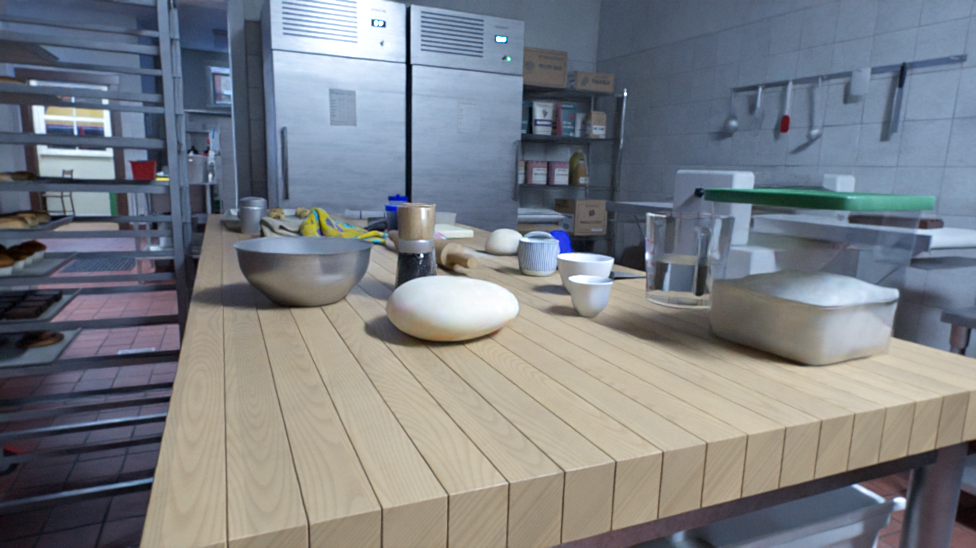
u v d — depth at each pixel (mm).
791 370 654
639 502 452
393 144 3567
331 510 362
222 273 1113
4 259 1651
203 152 10932
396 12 3461
